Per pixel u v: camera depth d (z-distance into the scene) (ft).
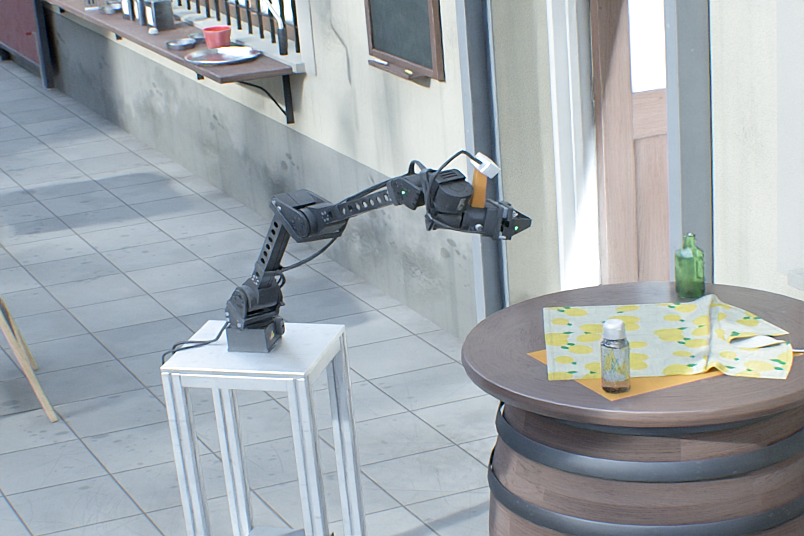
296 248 23.502
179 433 13.199
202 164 26.729
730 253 14.838
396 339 20.201
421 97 19.383
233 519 14.461
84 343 20.581
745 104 14.088
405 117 19.886
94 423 18.364
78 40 31.247
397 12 19.211
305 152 22.840
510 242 18.578
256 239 23.958
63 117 31.200
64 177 27.441
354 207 11.392
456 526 15.785
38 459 17.573
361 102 20.865
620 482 11.375
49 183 27.164
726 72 14.203
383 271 21.564
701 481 11.315
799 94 13.384
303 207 12.145
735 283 14.886
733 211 14.638
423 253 20.382
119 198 26.173
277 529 14.315
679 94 14.341
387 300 21.434
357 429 17.901
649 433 11.232
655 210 18.927
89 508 16.478
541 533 11.791
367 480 16.773
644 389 11.219
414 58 19.135
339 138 21.742
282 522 16.031
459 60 17.644
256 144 24.395
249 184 25.071
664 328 12.186
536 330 12.294
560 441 11.540
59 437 18.064
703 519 11.370
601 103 18.107
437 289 20.295
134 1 25.258
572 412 11.046
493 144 18.070
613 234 18.746
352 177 21.667
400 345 20.020
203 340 13.434
